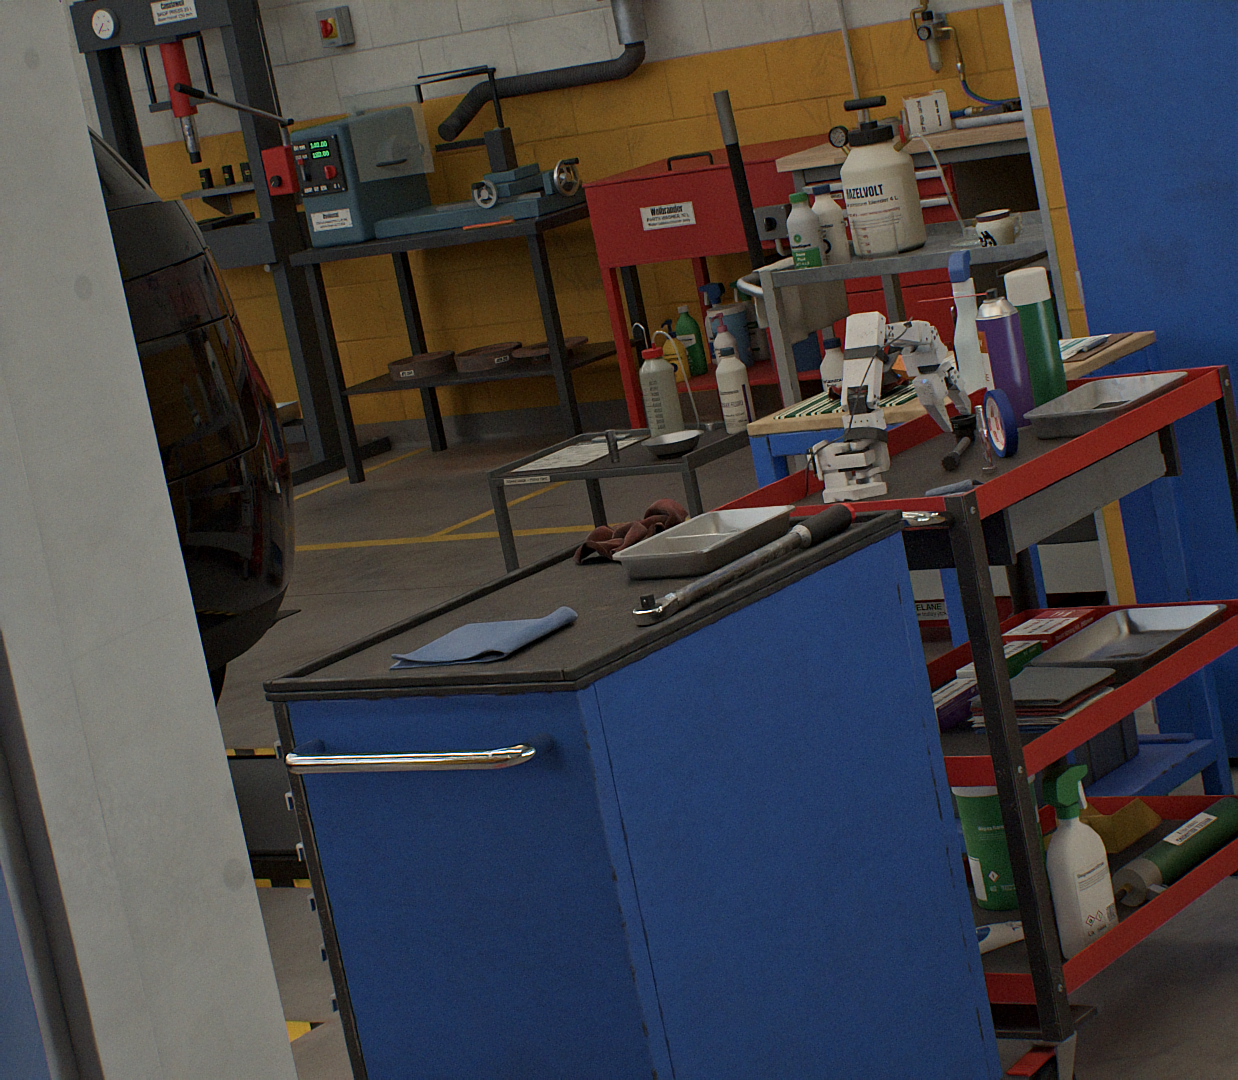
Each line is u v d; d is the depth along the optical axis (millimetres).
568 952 4201
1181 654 5278
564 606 4400
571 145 12175
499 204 11782
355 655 4474
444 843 4271
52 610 1245
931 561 5042
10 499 1232
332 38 12569
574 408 11722
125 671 1288
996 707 4869
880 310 10765
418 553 10686
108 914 1258
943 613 8099
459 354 12209
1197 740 6366
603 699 4133
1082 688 5127
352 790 4336
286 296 12597
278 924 6891
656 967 4185
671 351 11556
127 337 1298
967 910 4729
